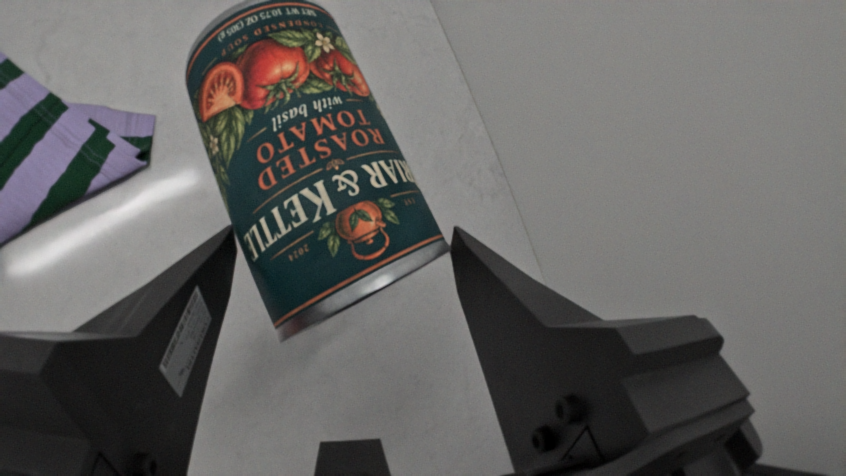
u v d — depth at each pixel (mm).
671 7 237
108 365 53
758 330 280
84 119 207
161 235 243
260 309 281
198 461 238
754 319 280
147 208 239
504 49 370
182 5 257
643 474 54
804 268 231
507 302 95
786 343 260
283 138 103
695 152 273
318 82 110
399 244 106
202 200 263
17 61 182
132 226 232
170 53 252
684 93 260
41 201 183
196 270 87
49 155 188
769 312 266
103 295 215
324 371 305
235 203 109
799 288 238
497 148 438
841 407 227
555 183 398
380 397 332
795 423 270
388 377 339
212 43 108
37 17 189
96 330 61
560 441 75
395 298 351
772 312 264
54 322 193
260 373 275
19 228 176
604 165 345
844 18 149
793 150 210
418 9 397
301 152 103
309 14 119
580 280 429
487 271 104
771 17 187
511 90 387
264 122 103
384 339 340
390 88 368
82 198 211
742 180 250
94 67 218
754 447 59
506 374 97
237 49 106
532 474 63
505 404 98
